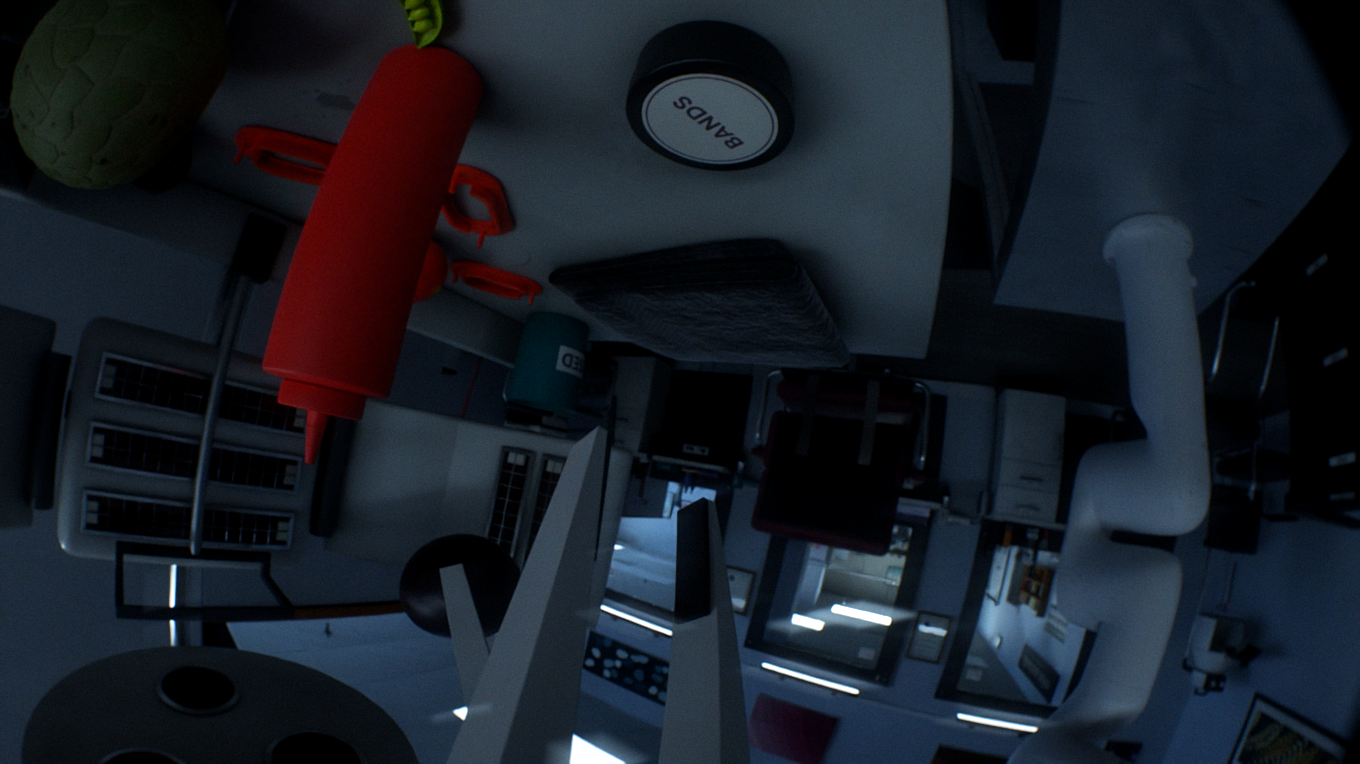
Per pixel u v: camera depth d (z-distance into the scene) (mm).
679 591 105
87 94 71
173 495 358
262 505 439
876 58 114
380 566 943
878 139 156
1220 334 417
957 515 2339
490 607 196
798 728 2655
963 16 376
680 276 317
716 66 123
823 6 101
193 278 577
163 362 338
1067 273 350
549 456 555
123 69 75
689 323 380
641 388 3551
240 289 348
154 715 259
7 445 219
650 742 3063
